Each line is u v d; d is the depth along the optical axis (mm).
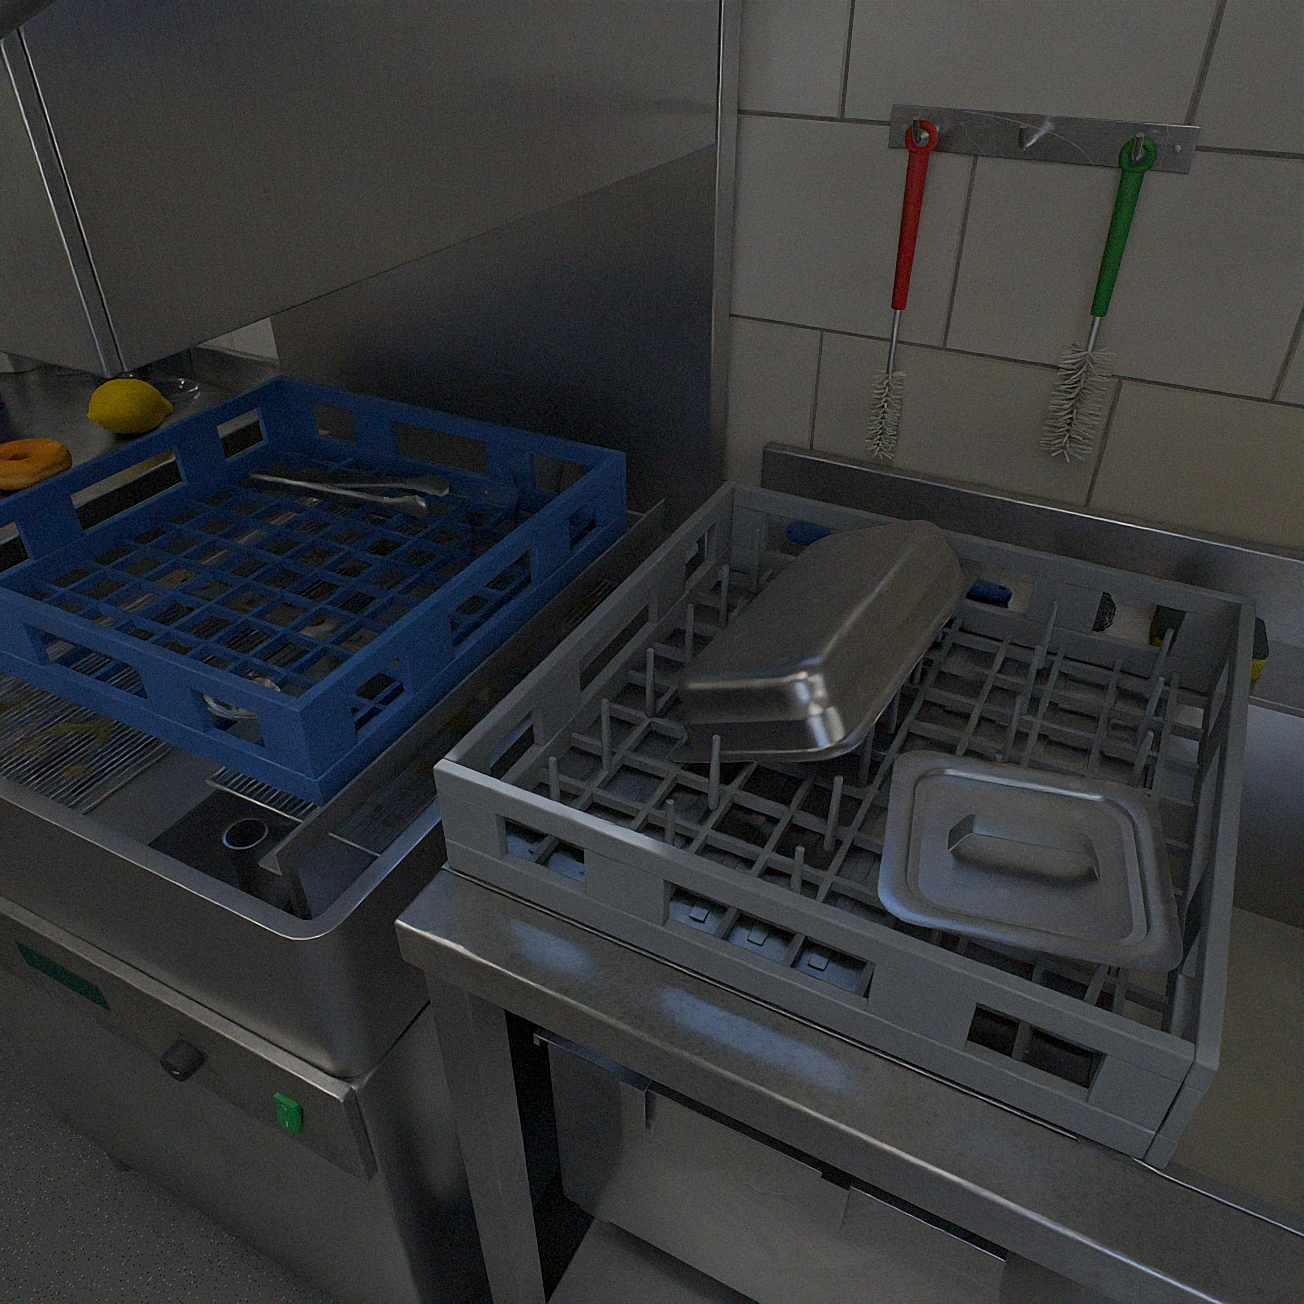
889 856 657
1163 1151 577
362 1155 874
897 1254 934
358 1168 885
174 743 872
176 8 457
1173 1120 560
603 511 1110
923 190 935
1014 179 933
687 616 913
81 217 444
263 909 763
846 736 759
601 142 788
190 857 1019
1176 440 985
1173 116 855
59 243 442
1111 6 836
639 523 1153
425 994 896
